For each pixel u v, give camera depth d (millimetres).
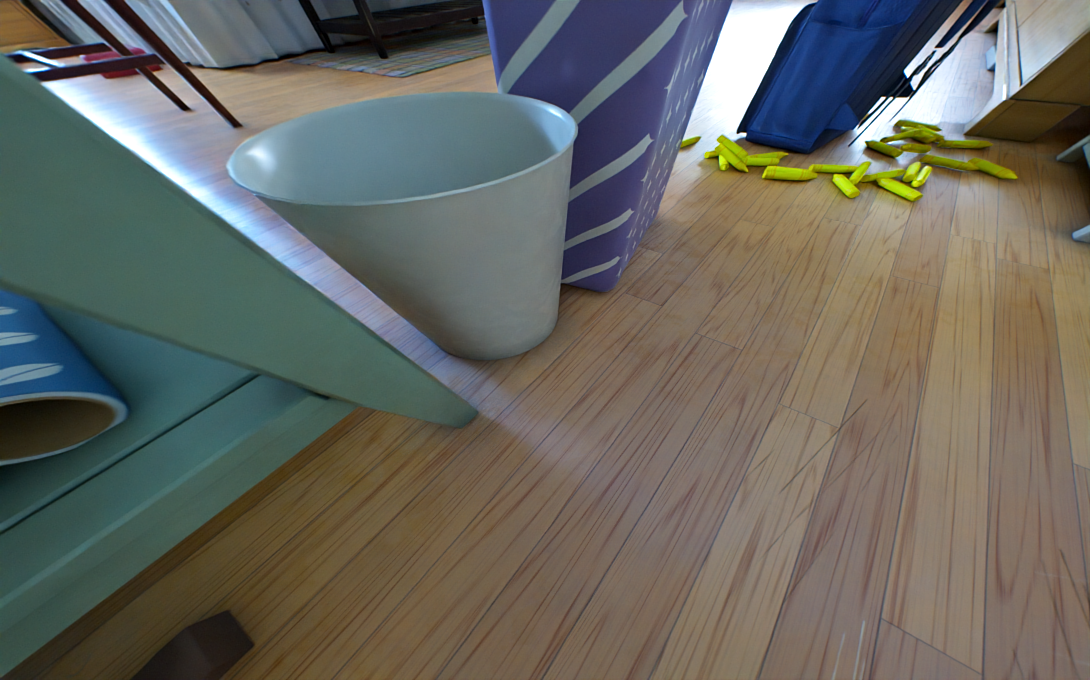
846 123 567
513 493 271
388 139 252
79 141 56
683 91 272
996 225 481
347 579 238
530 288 244
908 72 988
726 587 227
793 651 205
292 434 153
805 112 591
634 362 351
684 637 212
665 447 291
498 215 161
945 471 269
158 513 120
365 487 279
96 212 62
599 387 333
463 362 360
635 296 415
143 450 127
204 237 76
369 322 405
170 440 129
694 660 205
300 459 297
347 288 448
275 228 556
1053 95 594
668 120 265
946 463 273
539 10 181
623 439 297
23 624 110
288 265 487
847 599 220
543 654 209
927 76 588
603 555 242
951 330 361
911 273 422
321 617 225
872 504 256
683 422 305
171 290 78
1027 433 286
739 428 299
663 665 204
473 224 159
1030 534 239
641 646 210
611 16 173
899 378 326
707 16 234
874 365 336
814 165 596
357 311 418
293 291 101
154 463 123
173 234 72
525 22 187
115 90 1248
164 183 67
